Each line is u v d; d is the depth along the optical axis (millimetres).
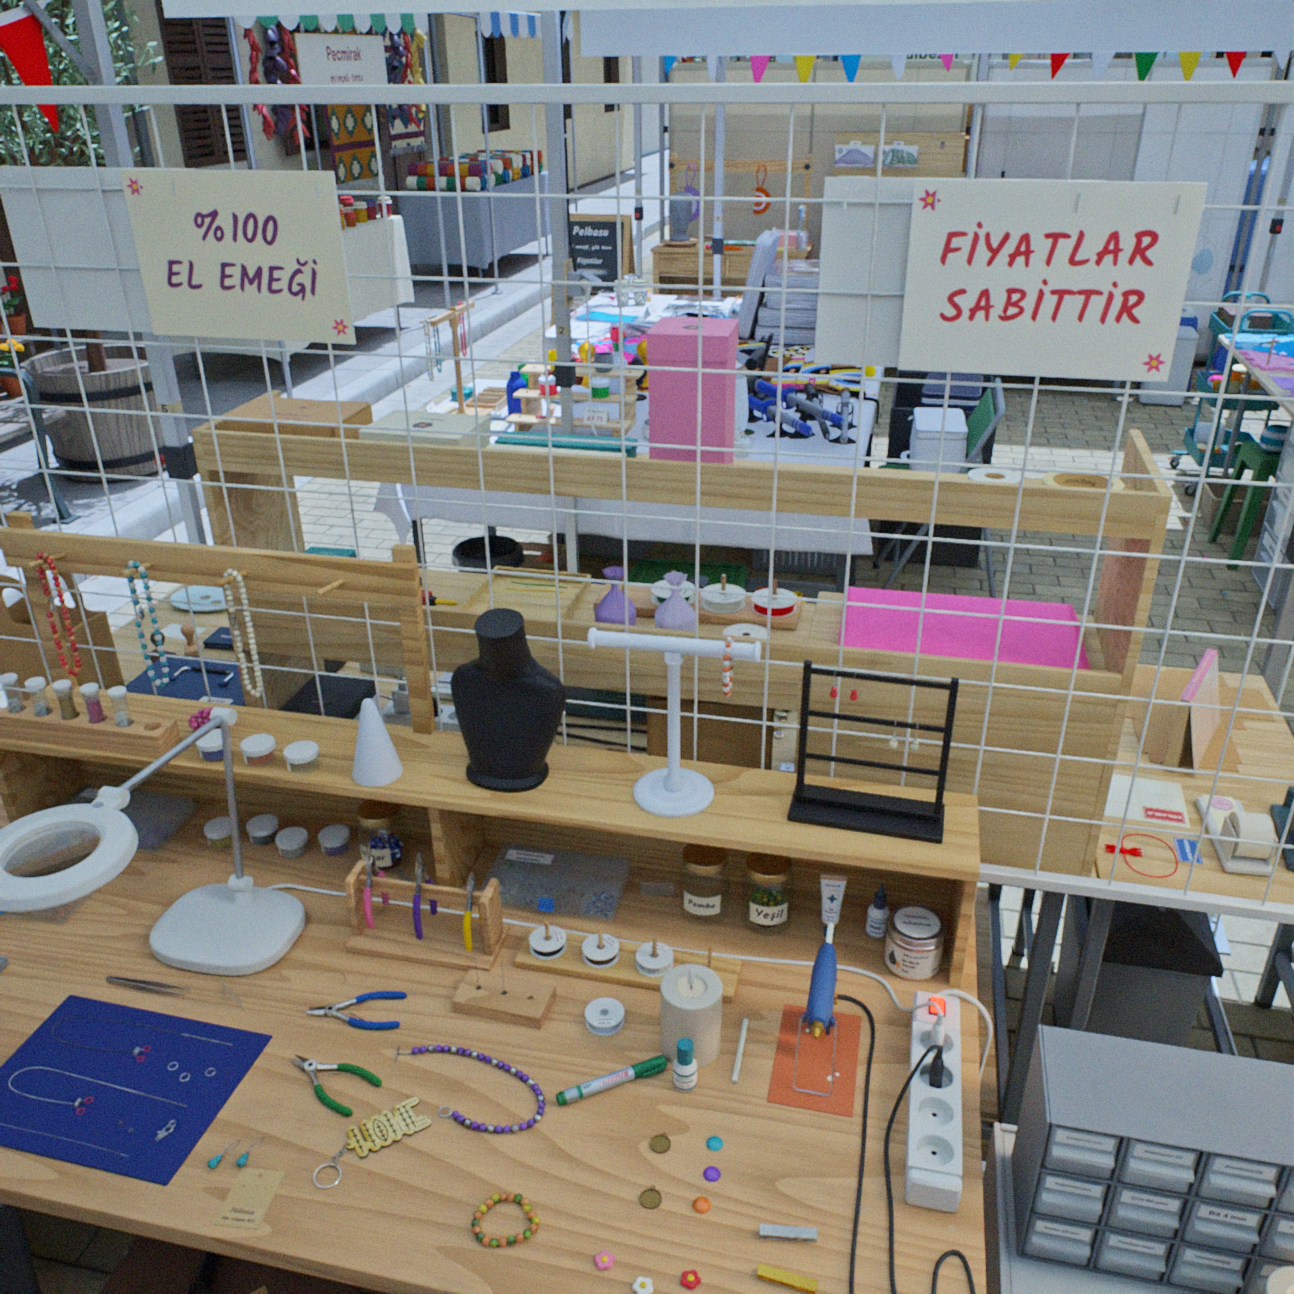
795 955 1553
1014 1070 1917
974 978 1511
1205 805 1830
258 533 1876
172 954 1531
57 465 5468
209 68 8451
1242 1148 1141
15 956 1563
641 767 1608
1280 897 1651
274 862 1742
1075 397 6836
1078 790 1627
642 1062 1370
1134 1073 1226
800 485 1515
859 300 1328
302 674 2064
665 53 2904
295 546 1657
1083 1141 1173
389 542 4872
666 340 1504
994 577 4481
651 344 1511
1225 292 7225
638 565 4101
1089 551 1396
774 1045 1412
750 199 1301
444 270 8286
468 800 1540
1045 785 1635
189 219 1460
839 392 4097
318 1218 1206
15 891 1167
